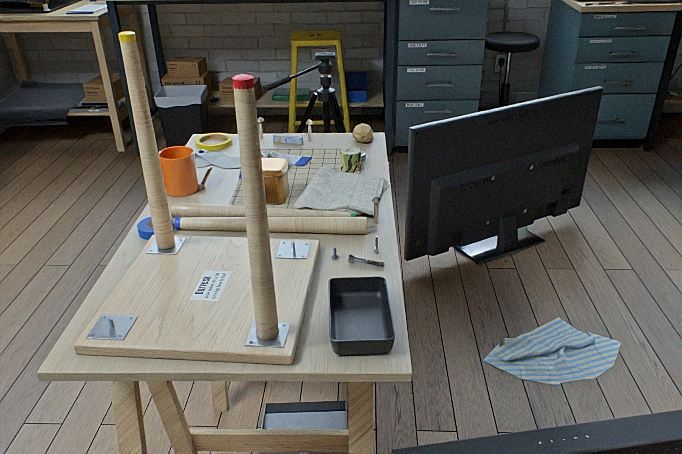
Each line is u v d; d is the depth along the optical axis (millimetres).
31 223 2878
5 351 2081
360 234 1249
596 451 1578
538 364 1967
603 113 3378
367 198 1359
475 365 1971
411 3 3075
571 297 2282
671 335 2083
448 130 2210
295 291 1042
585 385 1885
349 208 1302
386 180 1475
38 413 1831
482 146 2325
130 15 3808
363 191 1387
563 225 2758
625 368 1947
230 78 3866
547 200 2608
